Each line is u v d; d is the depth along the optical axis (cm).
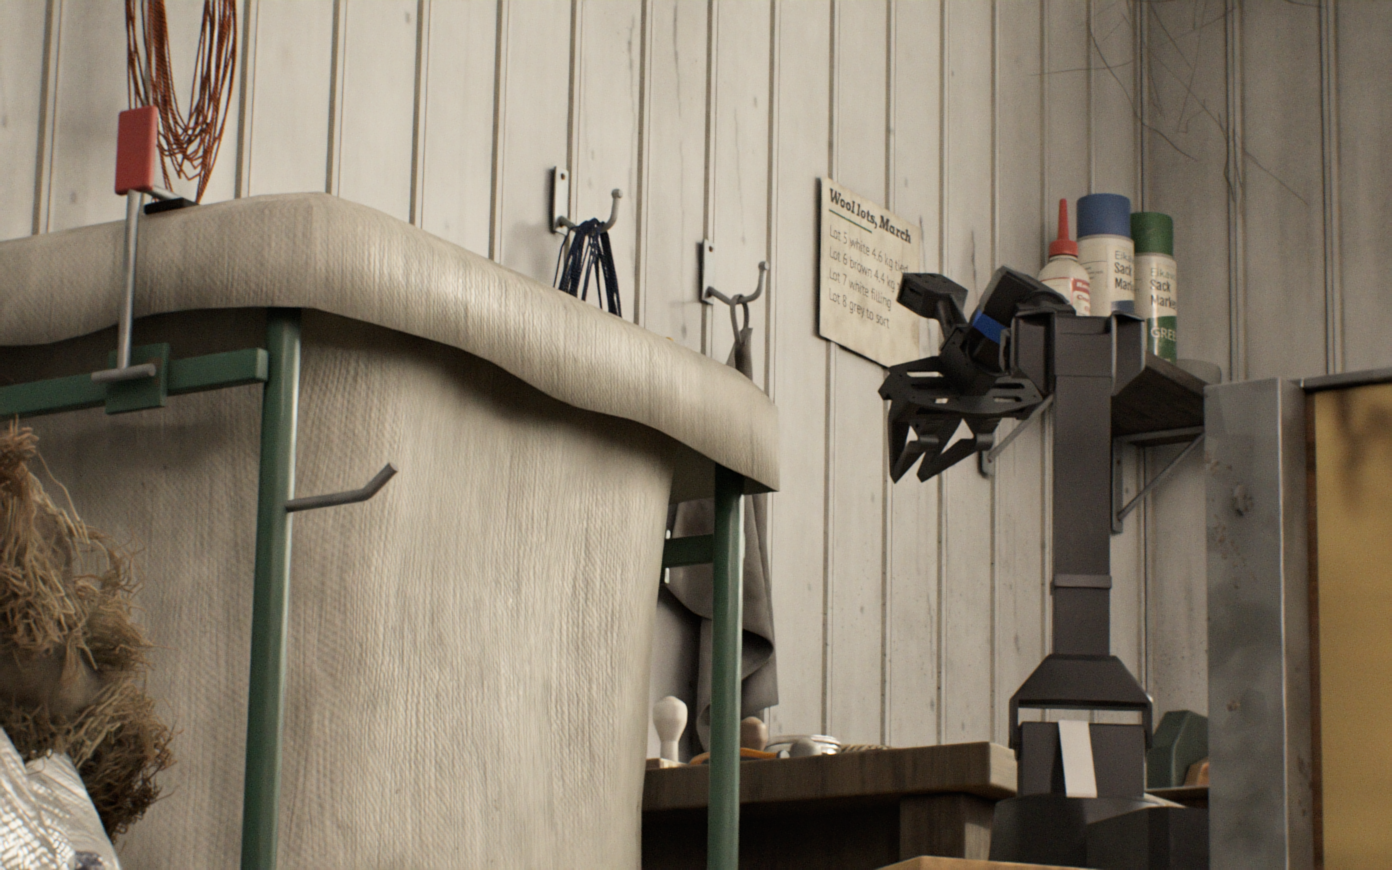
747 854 331.1
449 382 255.6
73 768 198.4
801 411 402.4
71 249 249.5
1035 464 446.3
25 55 305.9
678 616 377.9
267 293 240.5
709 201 390.7
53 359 255.0
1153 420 455.2
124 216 313.9
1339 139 465.9
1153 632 464.5
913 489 421.0
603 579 269.6
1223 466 129.3
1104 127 472.0
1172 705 461.5
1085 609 290.1
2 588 144.1
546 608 264.2
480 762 254.0
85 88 311.6
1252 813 126.1
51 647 144.0
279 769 235.3
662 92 386.2
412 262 247.3
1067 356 293.5
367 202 342.2
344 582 246.5
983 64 446.5
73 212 308.6
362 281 242.9
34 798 137.7
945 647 422.1
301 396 247.3
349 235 242.8
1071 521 291.3
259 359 239.9
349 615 246.2
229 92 316.9
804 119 409.8
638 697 274.3
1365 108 465.2
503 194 359.5
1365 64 466.4
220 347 247.9
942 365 336.7
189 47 323.4
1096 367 293.4
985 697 429.6
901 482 418.8
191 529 246.7
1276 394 128.8
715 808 278.7
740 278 395.0
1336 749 127.4
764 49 404.4
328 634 245.6
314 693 244.8
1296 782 126.4
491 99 360.4
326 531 247.0
